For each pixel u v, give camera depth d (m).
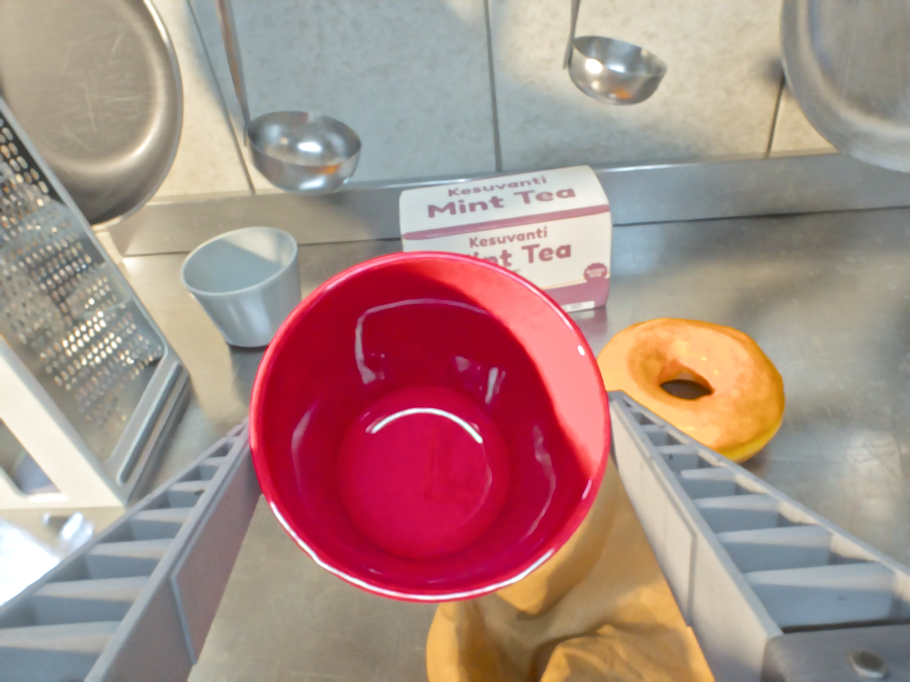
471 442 0.247
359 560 0.159
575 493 0.162
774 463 0.359
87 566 0.120
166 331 0.506
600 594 0.308
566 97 0.492
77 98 0.419
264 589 0.337
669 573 0.127
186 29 0.477
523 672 0.288
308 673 0.304
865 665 0.083
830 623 0.103
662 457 0.140
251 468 0.157
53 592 0.109
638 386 0.362
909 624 0.090
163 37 0.361
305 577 0.340
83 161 0.436
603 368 0.380
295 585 0.337
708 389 0.389
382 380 0.233
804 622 0.102
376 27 0.468
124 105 0.418
